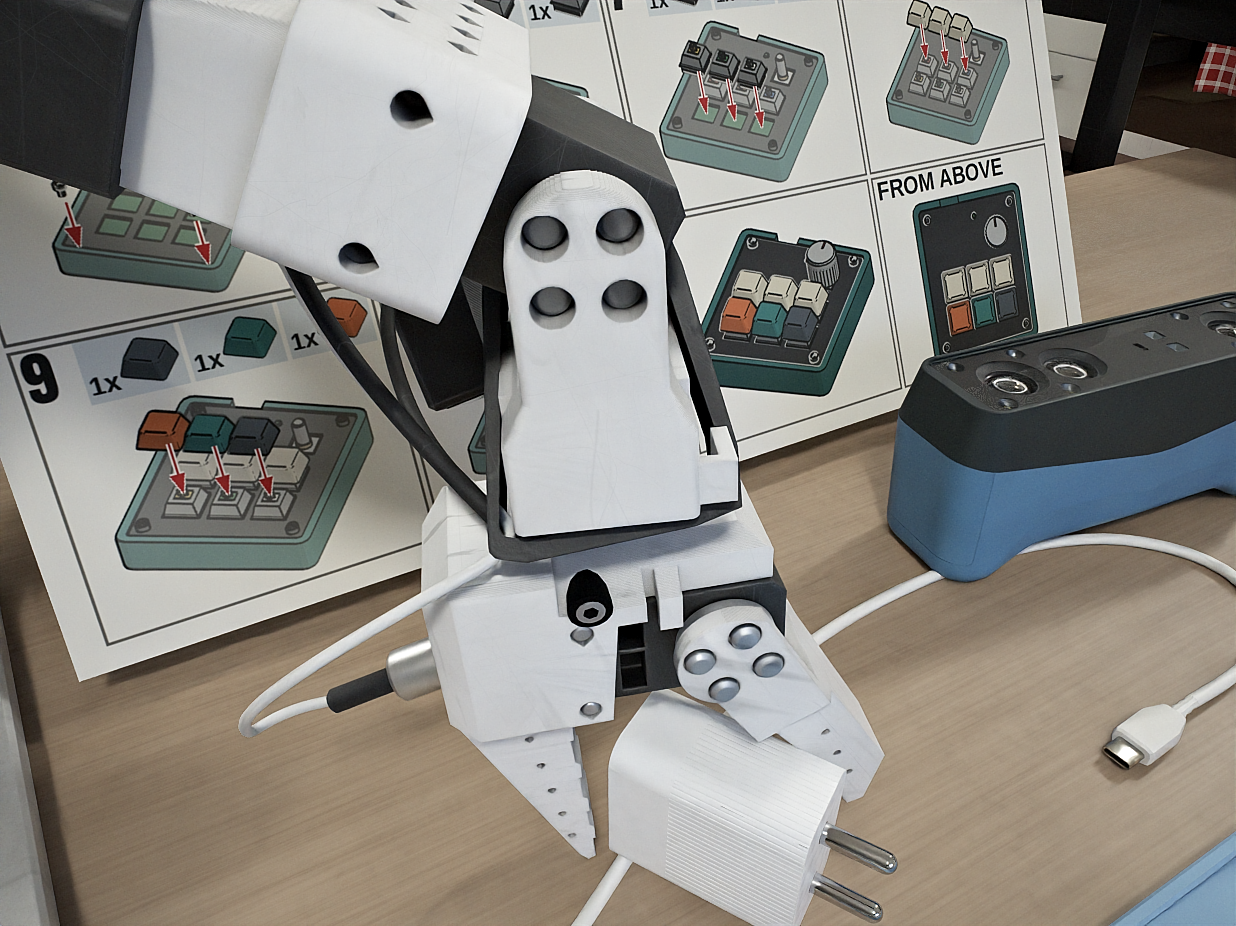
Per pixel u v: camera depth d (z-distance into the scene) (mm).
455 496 189
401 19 119
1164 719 265
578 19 317
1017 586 321
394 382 208
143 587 273
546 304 132
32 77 106
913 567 329
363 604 315
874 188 376
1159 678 286
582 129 136
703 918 224
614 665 180
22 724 273
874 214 377
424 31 118
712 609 179
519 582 167
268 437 285
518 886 231
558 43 314
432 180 117
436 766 261
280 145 113
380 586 322
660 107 332
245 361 280
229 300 277
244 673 289
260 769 260
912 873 234
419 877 233
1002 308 411
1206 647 297
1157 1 681
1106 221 609
